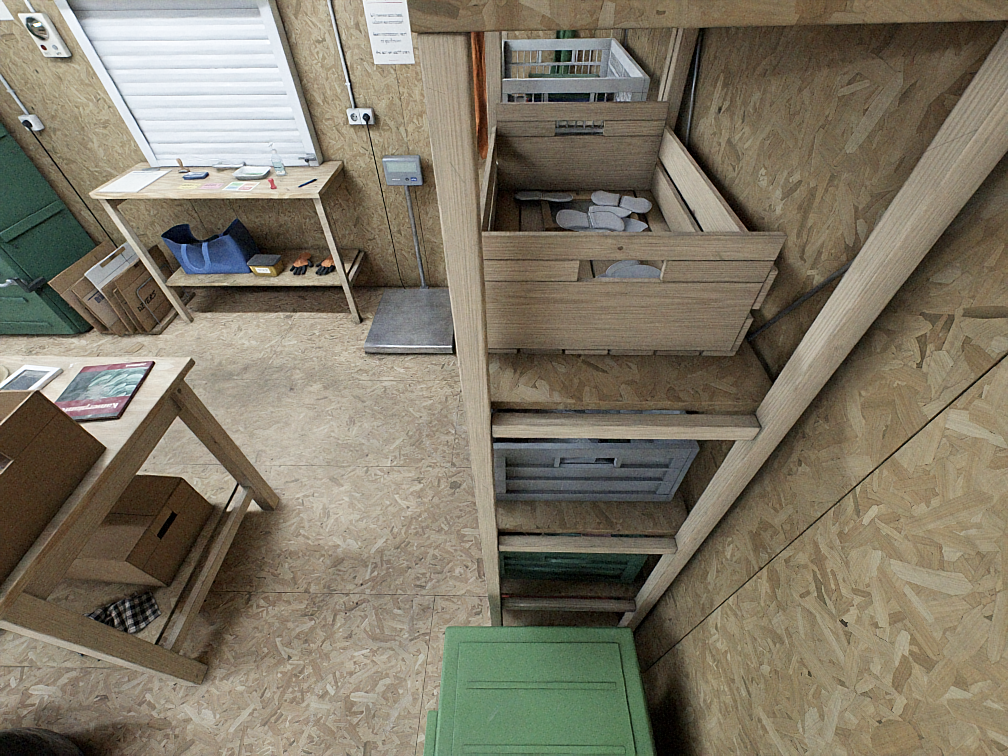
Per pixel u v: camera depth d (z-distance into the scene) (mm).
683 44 889
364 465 2127
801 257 579
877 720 456
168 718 1448
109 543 1383
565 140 982
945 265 386
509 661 928
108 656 1174
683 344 640
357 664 1545
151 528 1432
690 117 936
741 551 726
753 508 691
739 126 742
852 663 489
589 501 935
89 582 1531
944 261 387
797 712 583
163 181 2385
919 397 410
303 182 2346
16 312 2691
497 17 273
